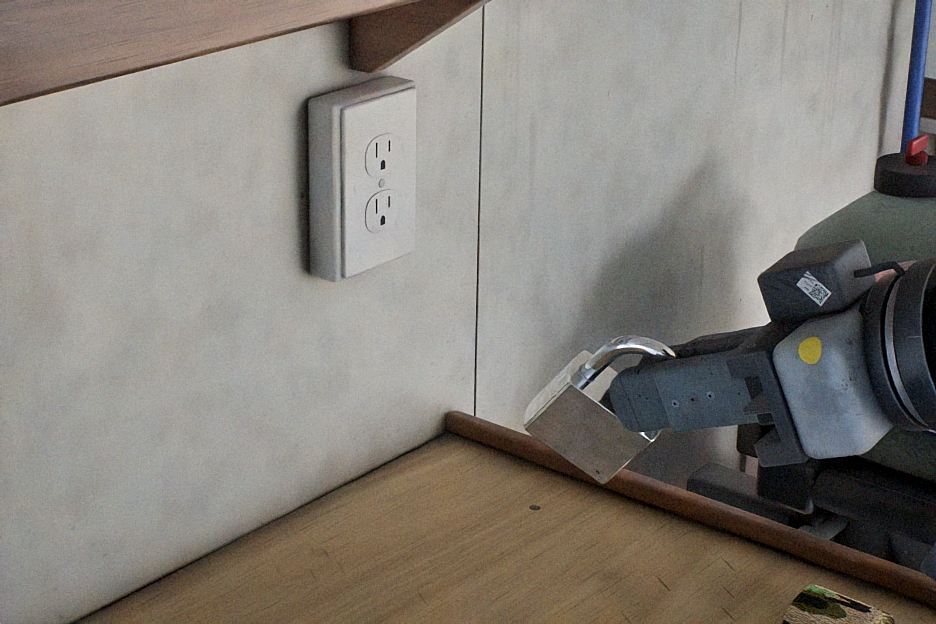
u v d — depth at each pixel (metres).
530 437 1.448
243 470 1.321
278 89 1.256
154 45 0.869
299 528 1.344
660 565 1.305
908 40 1.962
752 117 1.751
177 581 1.273
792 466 1.487
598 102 1.550
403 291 1.411
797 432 0.770
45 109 1.108
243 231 1.263
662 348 0.844
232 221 1.252
